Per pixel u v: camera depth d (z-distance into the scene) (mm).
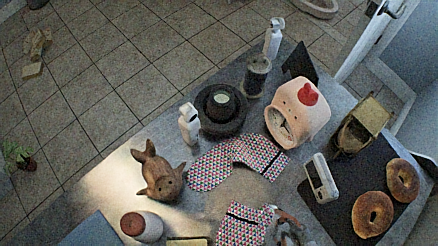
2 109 1528
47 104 1549
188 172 496
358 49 952
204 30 1822
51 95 1580
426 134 906
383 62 1592
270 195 482
